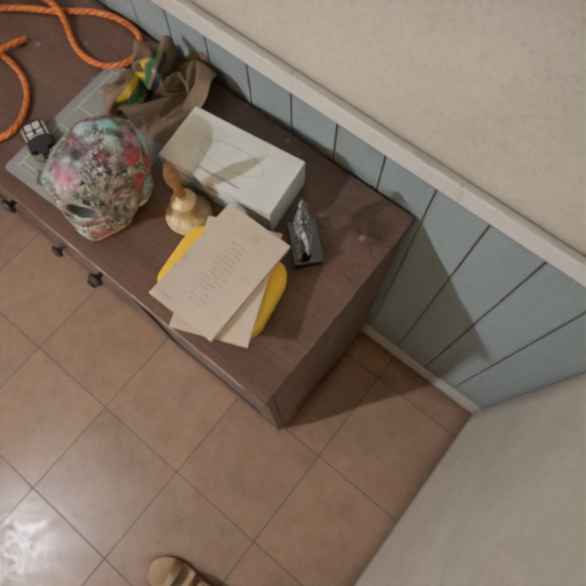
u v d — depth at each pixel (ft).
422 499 4.715
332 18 2.328
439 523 3.777
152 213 3.112
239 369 2.810
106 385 5.436
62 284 5.796
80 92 3.386
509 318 3.313
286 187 2.890
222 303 2.697
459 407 5.299
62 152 2.605
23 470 5.186
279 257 2.773
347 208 3.099
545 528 2.331
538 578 2.103
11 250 5.936
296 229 2.791
